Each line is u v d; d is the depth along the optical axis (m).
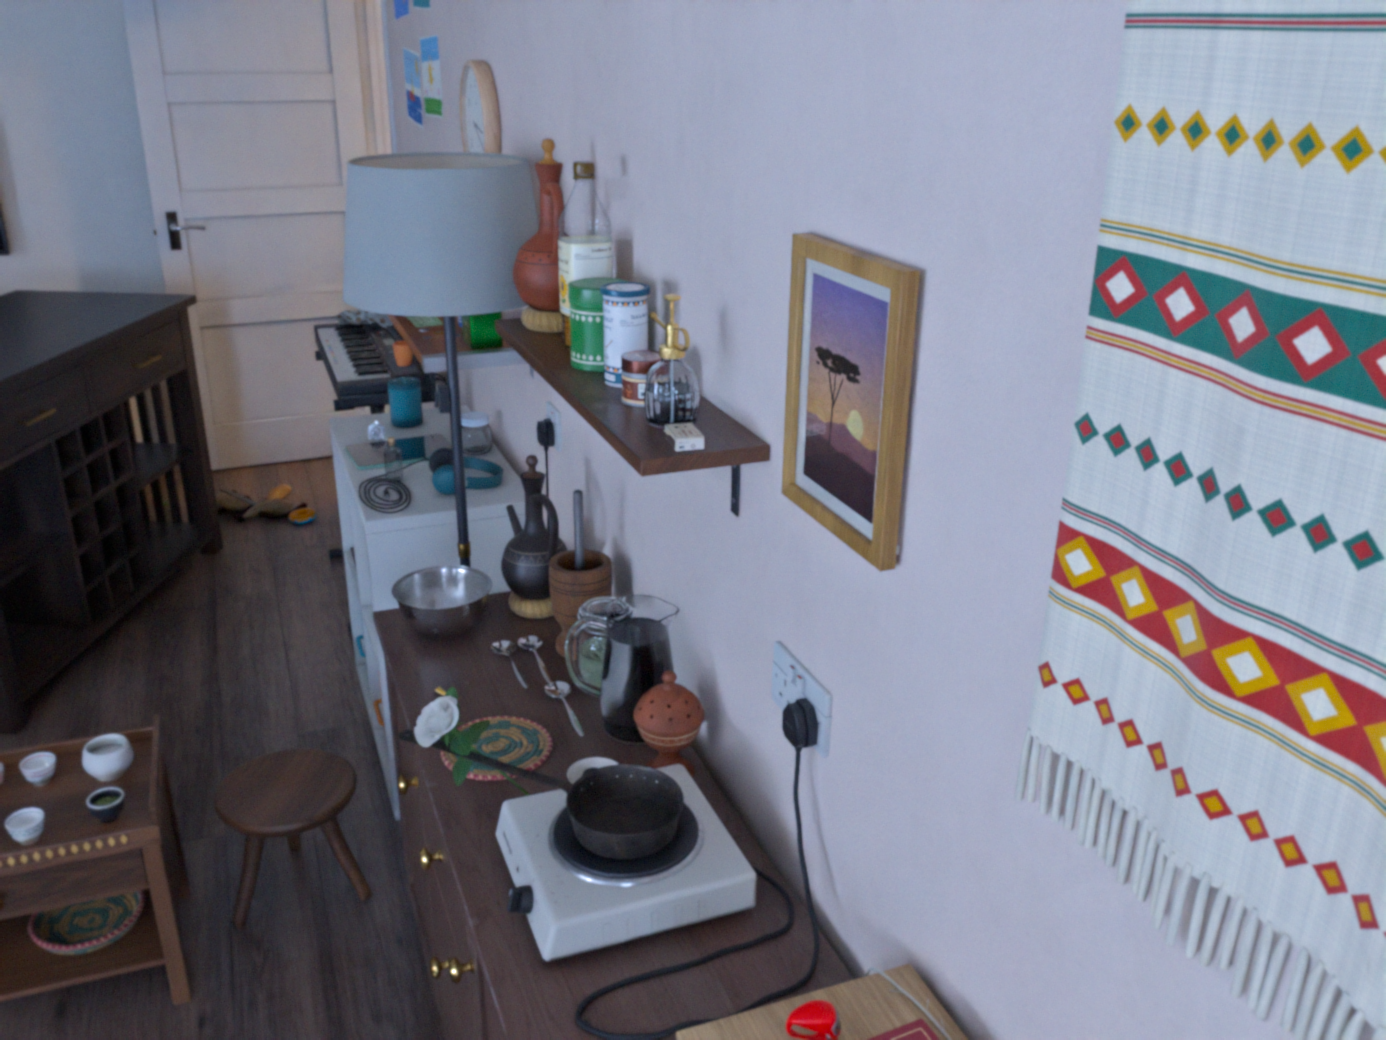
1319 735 0.727
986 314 1.007
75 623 3.467
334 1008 2.260
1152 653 0.860
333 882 2.596
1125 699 0.892
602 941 1.393
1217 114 0.734
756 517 1.528
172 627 3.691
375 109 4.767
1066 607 0.933
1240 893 0.809
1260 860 0.787
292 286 4.866
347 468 2.810
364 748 3.084
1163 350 0.806
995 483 1.026
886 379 1.124
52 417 3.217
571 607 2.021
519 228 2.093
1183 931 0.875
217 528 4.199
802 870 1.434
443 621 2.081
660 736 1.678
